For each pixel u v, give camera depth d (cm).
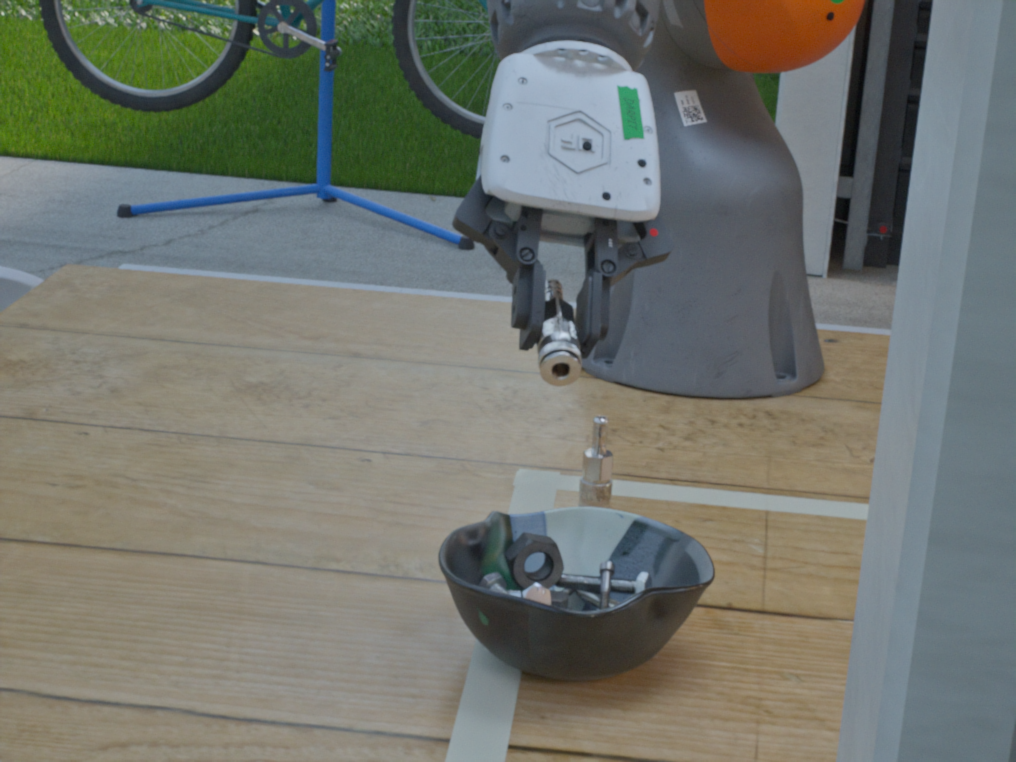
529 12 107.4
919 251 36.2
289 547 127.5
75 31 904.9
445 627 117.0
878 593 37.6
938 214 33.2
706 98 165.6
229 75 546.9
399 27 534.4
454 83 815.7
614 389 164.9
